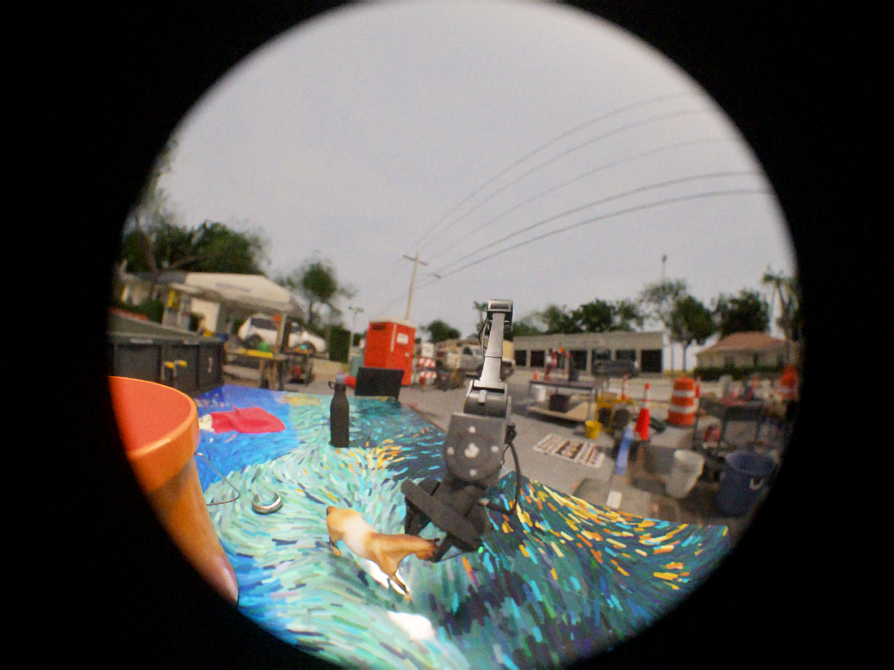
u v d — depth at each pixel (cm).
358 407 100.1
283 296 313.5
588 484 108.3
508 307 55.7
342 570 11.8
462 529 12.4
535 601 8.7
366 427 74.4
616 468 127.2
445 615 7.6
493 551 20.6
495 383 30.1
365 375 137.6
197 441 5.8
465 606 9.2
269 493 20.2
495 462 14.6
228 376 155.4
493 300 57.9
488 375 32.0
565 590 9.2
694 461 59.0
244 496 15.1
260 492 18.9
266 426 45.5
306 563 10.0
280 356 234.2
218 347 77.4
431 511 14.7
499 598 10.4
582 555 15.4
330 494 29.0
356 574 12.0
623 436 154.3
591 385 281.8
